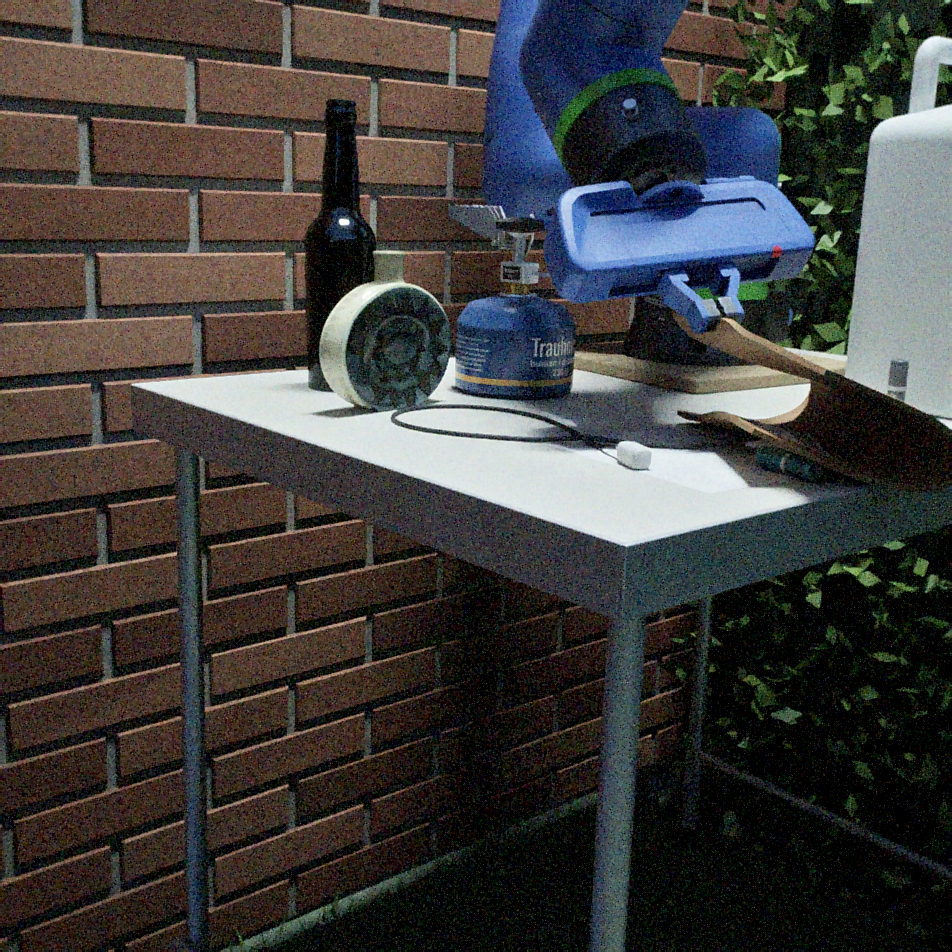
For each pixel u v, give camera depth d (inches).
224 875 54.11
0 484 43.99
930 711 57.65
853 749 62.90
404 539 57.07
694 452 33.01
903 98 56.91
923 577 59.22
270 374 44.55
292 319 50.64
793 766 66.86
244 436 35.61
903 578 60.07
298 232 50.00
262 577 52.23
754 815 72.90
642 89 34.59
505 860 62.38
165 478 48.25
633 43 35.33
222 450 36.81
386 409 37.76
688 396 42.50
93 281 44.93
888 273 40.22
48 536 45.59
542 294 60.02
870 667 60.19
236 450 36.11
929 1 55.38
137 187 45.33
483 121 55.21
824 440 32.29
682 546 25.15
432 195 54.36
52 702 47.03
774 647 66.81
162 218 46.03
